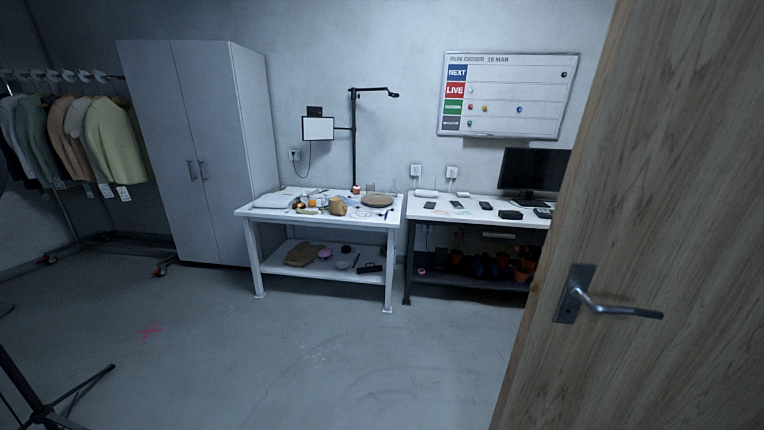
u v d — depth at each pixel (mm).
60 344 1467
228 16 1851
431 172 2086
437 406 1223
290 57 1901
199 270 2193
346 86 1928
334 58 1869
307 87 1962
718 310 489
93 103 1679
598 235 463
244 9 1824
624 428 629
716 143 391
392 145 2045
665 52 359
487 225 1598
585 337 546
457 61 1776
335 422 1143
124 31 1971
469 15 1685
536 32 1676
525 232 1585
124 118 1845
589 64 1704
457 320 1752
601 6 1591
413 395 1267
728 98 369
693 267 464
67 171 1872
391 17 1739
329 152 2125
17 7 1940
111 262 2259
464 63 1775
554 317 534
